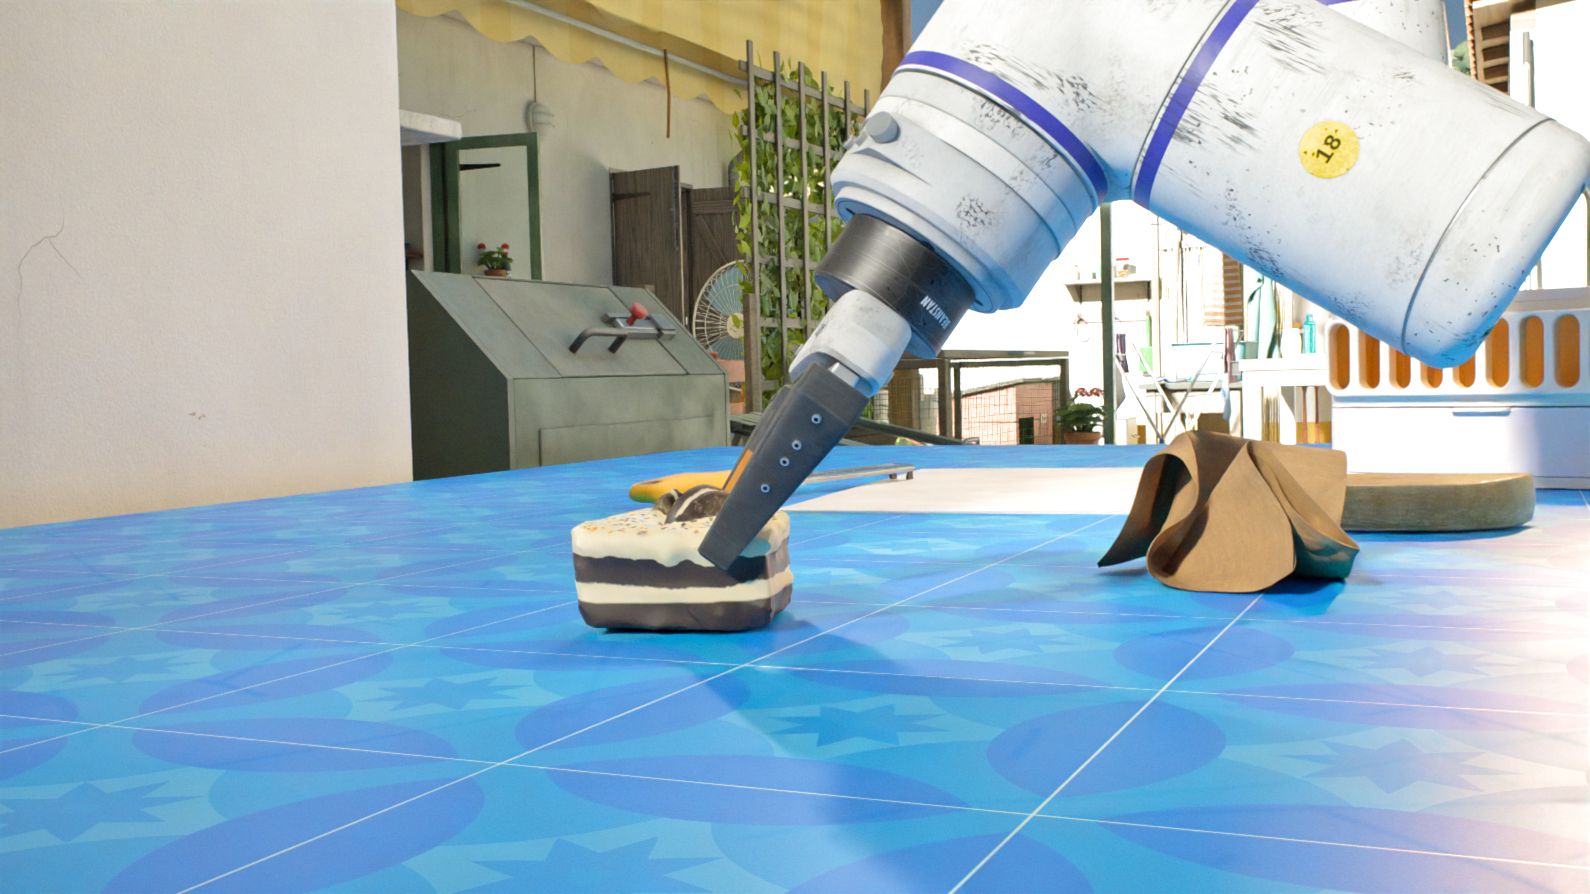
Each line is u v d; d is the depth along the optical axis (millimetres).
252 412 1433
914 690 480
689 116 10507
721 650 559
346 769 400
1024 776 376
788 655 546
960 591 692
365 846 333
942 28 615
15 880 316
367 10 1583
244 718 465
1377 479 904
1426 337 574
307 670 541
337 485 1537
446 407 1887
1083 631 579
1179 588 684
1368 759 383
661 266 9404
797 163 4036
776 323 3869
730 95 3851
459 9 2845
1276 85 570
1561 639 538
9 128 1201
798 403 550
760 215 3827
